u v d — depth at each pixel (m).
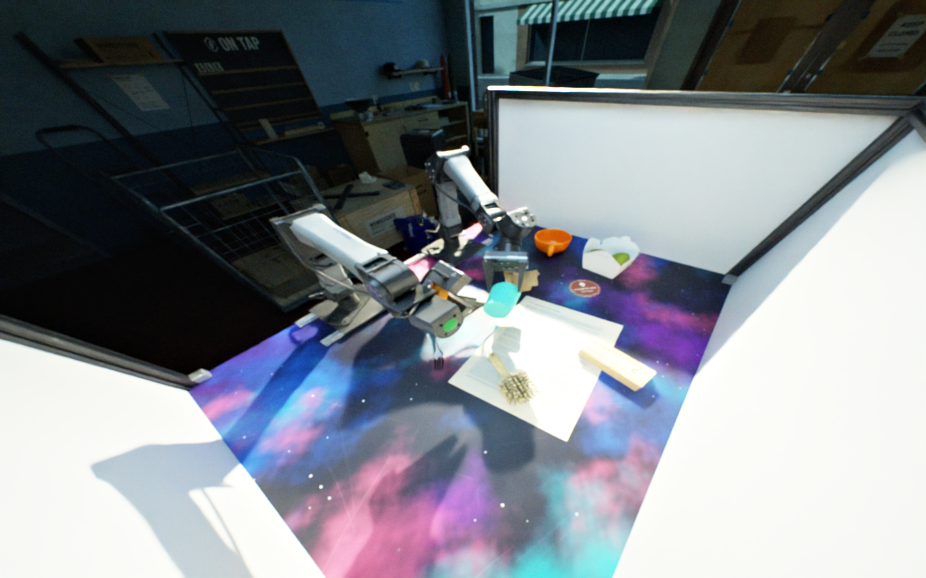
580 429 0.582
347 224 2.108
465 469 0.536
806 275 0.509
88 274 2.562
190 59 2.465
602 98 0.743
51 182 2.306
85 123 2.269
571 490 0.504
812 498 0.241
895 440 0.215
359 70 3.450
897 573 0.169
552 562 0.436
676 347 0.725
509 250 0.661
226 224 3.074
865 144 0.574
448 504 0.496
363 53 3.382
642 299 0.863
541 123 0.898
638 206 0.925
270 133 3.037
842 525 0.209
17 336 0.443
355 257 0.400
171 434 0.498
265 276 1.923
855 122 0.560
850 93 2.531
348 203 2.200
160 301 2.229
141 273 2.538
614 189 0.927
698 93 0.636
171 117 2.576
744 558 0.259
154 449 0.437
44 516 0.264
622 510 0.480
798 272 0.544
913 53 2.231
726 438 0.400
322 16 2.938
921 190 0.383
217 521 0.393
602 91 0.728
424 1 3.548
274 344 0.789
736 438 0.381
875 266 0.364
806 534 0.227
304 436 0.595
